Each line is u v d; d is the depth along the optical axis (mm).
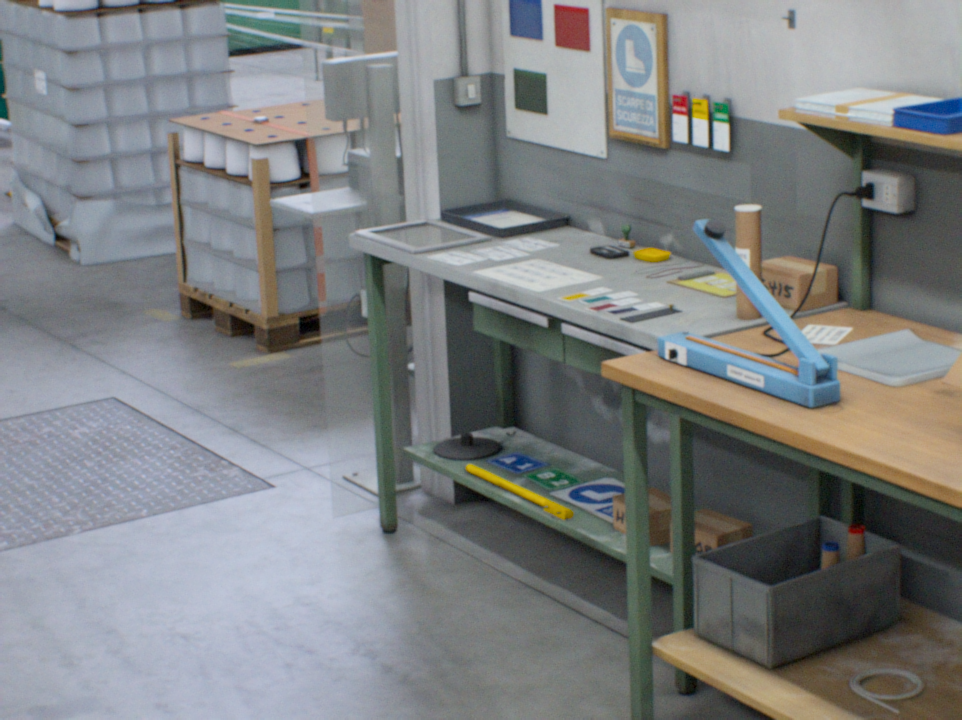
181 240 9006
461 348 6556
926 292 4998
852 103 4792
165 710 5305
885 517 5264
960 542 5053
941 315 4970
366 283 6253
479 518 6531
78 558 6350
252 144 8251
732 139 5503
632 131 5828
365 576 6111
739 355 4630
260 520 6598
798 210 5333
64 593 6086
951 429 4251
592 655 5513
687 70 5609
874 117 4703
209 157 8664
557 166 6203
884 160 5038
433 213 6448
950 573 5102
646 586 4953
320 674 5472
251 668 5527
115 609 5954
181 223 9012
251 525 6559
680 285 5460
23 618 5920
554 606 5837
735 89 5456
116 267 10009
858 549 4977
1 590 6129
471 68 6371
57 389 8087
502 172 6459
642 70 5740
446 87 6339
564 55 6058
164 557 6327
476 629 5708
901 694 4688
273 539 6433
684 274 5578
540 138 6237
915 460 4080
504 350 6519
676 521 5145
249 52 16992
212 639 5721
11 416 7775
